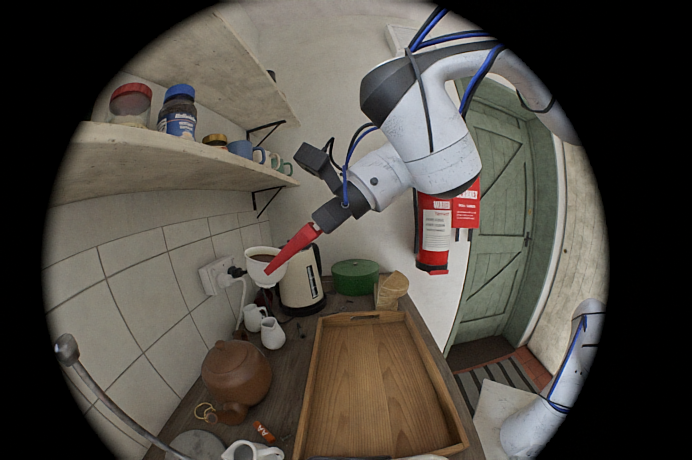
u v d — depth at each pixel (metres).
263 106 0.405
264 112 0.445
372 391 0.274
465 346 1.196
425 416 0.198
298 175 0.725
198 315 0.356
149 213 0.232
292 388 0.305
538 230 0.714
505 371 0.781
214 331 0.404
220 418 0.150
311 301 0.562
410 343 0.376
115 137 0.053
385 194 0.228
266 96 0.353
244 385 0.221
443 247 0.591
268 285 0.312
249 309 0.500
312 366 0.323
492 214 0.854
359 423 0.215
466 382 0.868
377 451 0.162
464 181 0.137
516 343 0.914
